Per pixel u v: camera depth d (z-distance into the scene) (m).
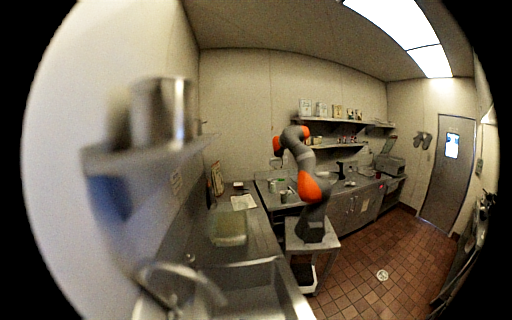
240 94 1.629
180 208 0.813
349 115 1.767
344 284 0.962
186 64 0.996
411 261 0.790
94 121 0.203
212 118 1.625
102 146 0.239
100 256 0.144
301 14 0.824
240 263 0.644
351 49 1.271
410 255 0.885
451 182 0.817
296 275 1.040
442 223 0.852
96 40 0.109
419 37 0.420
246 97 1.651
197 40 1.168
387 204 1.942
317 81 1.778
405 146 1.874
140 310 0.154
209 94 1.553
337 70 1.797
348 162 2.172
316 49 1.465
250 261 0.657
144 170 0.213
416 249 0.905
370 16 0.568
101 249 0.159
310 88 1.781
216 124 1.651
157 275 0.350
